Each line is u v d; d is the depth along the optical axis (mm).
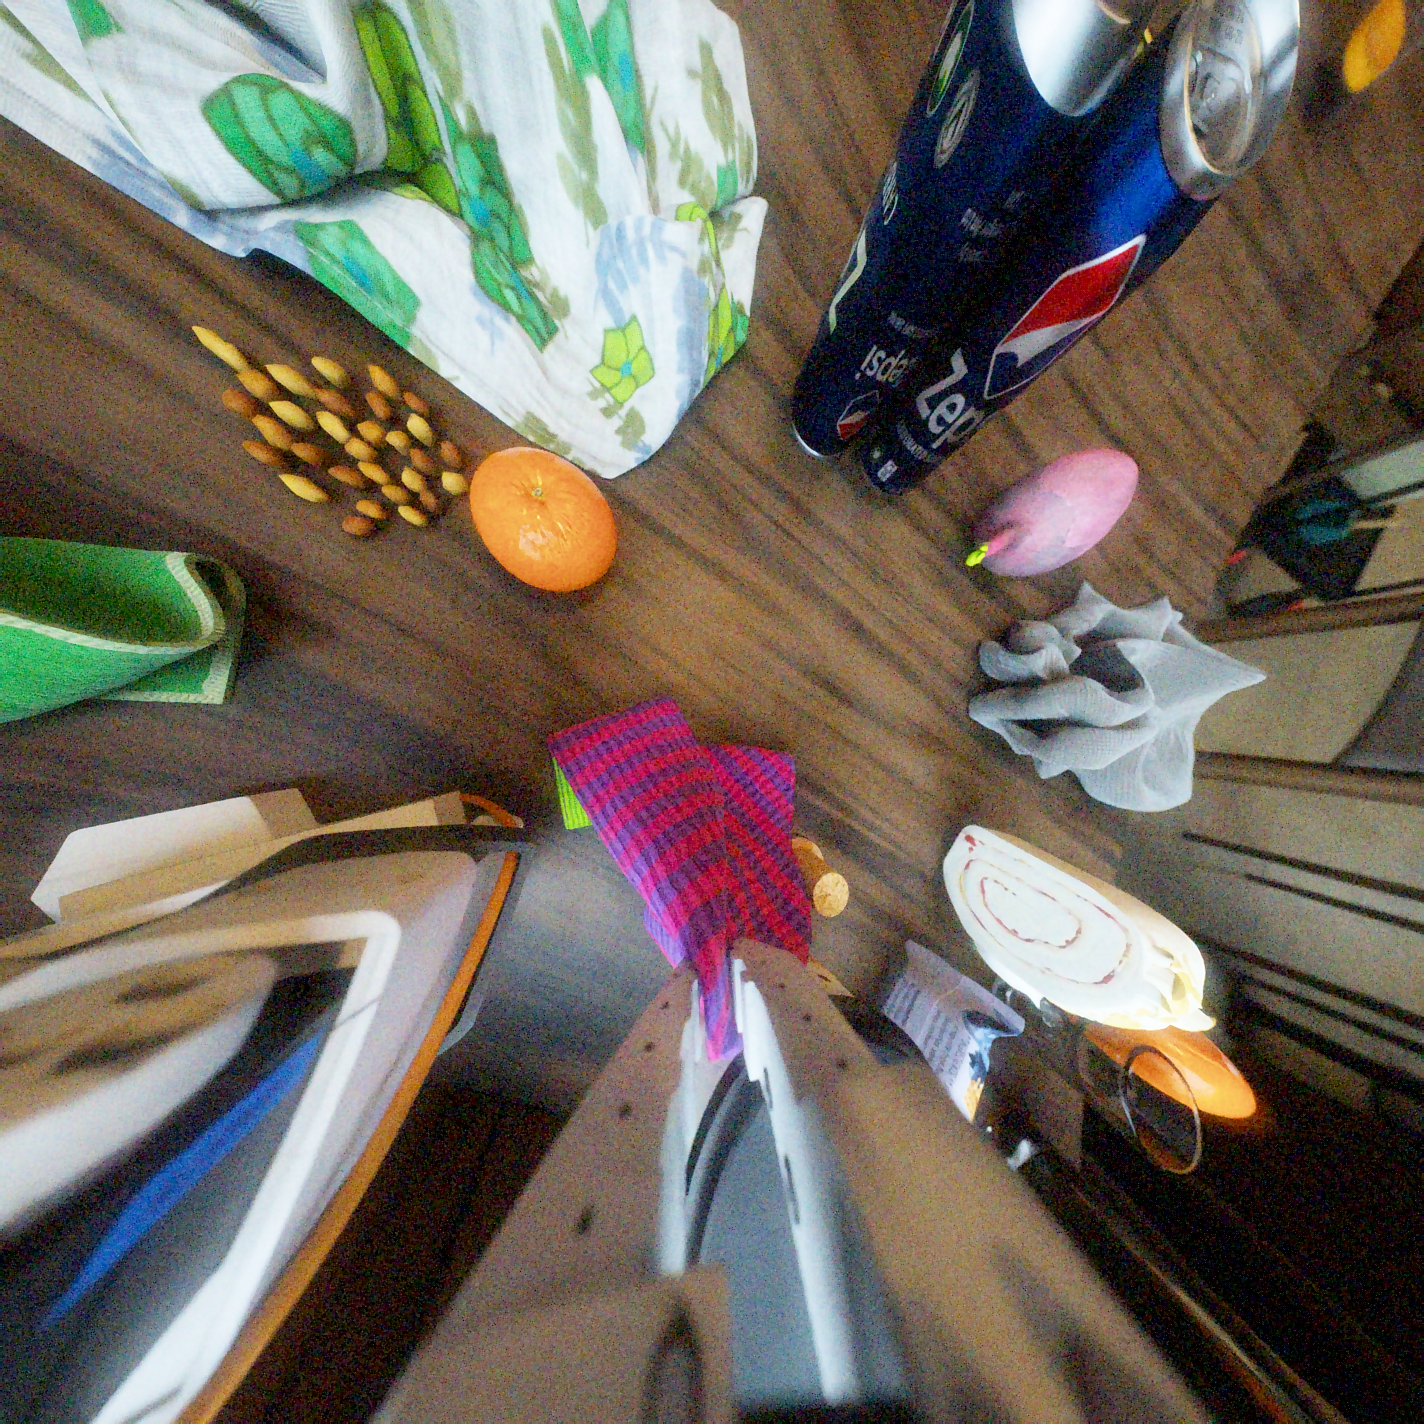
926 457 216
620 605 186
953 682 263
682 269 165
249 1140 53
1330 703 1988
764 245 232
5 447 135
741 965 86
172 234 150
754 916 120
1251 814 1756
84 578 127
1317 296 423
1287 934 1719
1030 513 228
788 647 218
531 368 174
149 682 134
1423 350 1200
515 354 170
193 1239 52
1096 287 152
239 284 153
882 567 249
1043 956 187
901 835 236
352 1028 60
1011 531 228
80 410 139
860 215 257
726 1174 77
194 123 140
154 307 146
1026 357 169
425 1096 202
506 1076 157
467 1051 153
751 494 218
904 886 234
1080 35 121
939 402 192
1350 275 436
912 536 260
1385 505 1742
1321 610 646
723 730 200
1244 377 393
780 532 223
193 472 143
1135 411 348
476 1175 192
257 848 123
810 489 233
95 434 139
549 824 168
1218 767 552
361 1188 65
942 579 267
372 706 150
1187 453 368
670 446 202
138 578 127
